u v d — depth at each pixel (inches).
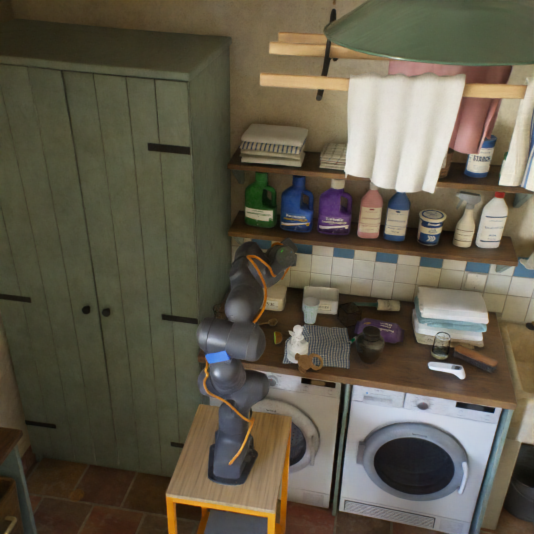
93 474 128.67
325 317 115.43
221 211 110.48
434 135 63.26
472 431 104.71
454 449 105.22
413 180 64.99
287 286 124.09
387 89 61.98
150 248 97.87
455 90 60.59
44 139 91.85
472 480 110.17
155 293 102.22
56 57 86.21
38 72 86.84
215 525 107.24
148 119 86.95
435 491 111.17
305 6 97.89
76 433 123.57
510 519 122.03
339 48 65.87
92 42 95.06
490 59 29.78
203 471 90.02
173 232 95.53
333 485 127.08
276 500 86.04
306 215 108.32
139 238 97.31
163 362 109.67
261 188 108.15
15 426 122.96
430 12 31.70
